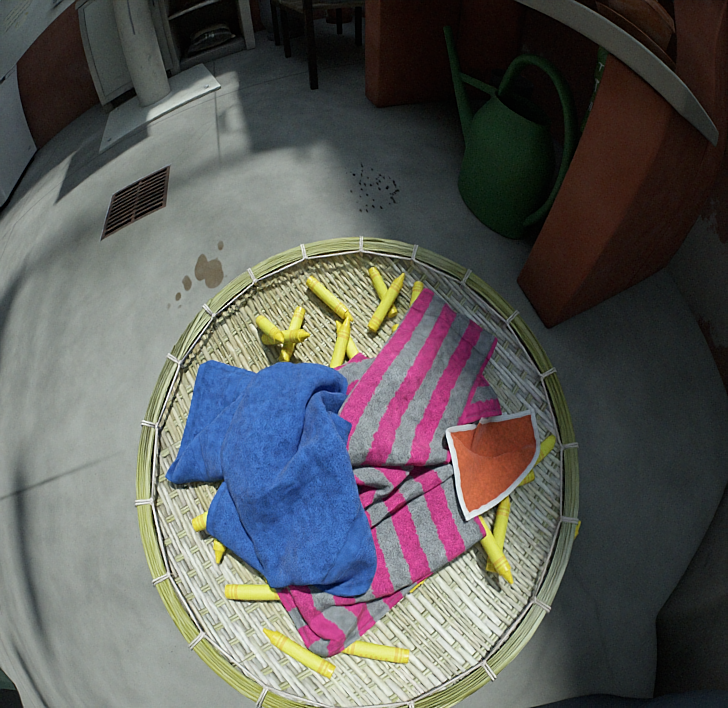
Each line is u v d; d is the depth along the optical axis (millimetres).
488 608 300
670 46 188
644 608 268
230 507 330
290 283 488
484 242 558
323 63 1023
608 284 433
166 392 390
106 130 936
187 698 255
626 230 304
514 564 319
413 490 338
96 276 556
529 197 480
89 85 1153
